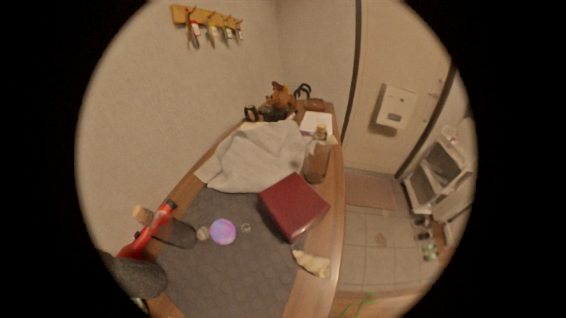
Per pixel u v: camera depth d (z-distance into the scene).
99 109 0.060
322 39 0.541
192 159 0.281
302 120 0.390
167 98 0.181
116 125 0.096
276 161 0.232
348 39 0.479
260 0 0.310
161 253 0.111
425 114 0.535
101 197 0.072
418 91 0.475
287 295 0.085
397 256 0.495
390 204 0.829
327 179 0.207
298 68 0.739
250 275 0.105
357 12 0.325
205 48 0.220
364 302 0.340
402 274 0.376
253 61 0.440
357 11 0.320
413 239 0.527
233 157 0.216
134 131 0.131
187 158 0.265
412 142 0.739
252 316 0.066
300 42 0.600
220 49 0.265
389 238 0.626
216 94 0.314
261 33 0.423
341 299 0.413
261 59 0.494
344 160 1.218
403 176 0.953
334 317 0.326
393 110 0.622
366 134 0.927
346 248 0.680
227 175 0.209
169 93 0.182
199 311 0.061
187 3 0.106
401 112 0.597
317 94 0.829
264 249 0.130
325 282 0.092
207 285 0.090
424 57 0.299
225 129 0.388
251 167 0.220
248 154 0.242
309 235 0.141
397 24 0.269
